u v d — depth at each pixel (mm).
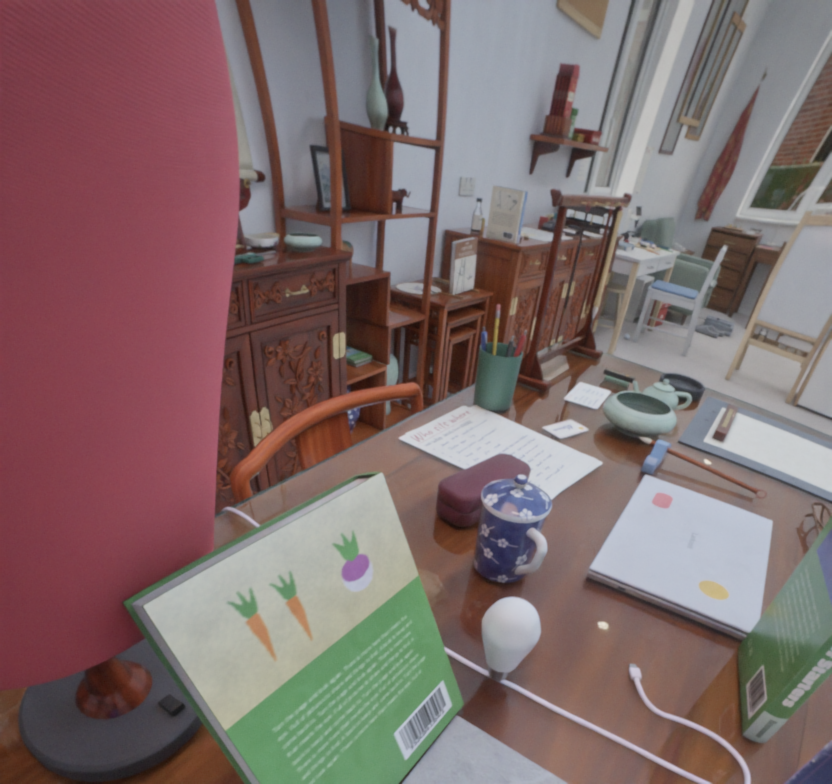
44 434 193
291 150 1735
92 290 175
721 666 624
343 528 372
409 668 443
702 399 1273
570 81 2671
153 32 173
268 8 1598
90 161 162
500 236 2517
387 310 2110
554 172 3200
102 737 433
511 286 2603
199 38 192
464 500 717
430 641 462
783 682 495
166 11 178
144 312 197
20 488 200
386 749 430
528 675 576
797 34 5225
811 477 1021
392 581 416
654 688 586
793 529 879
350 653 389
